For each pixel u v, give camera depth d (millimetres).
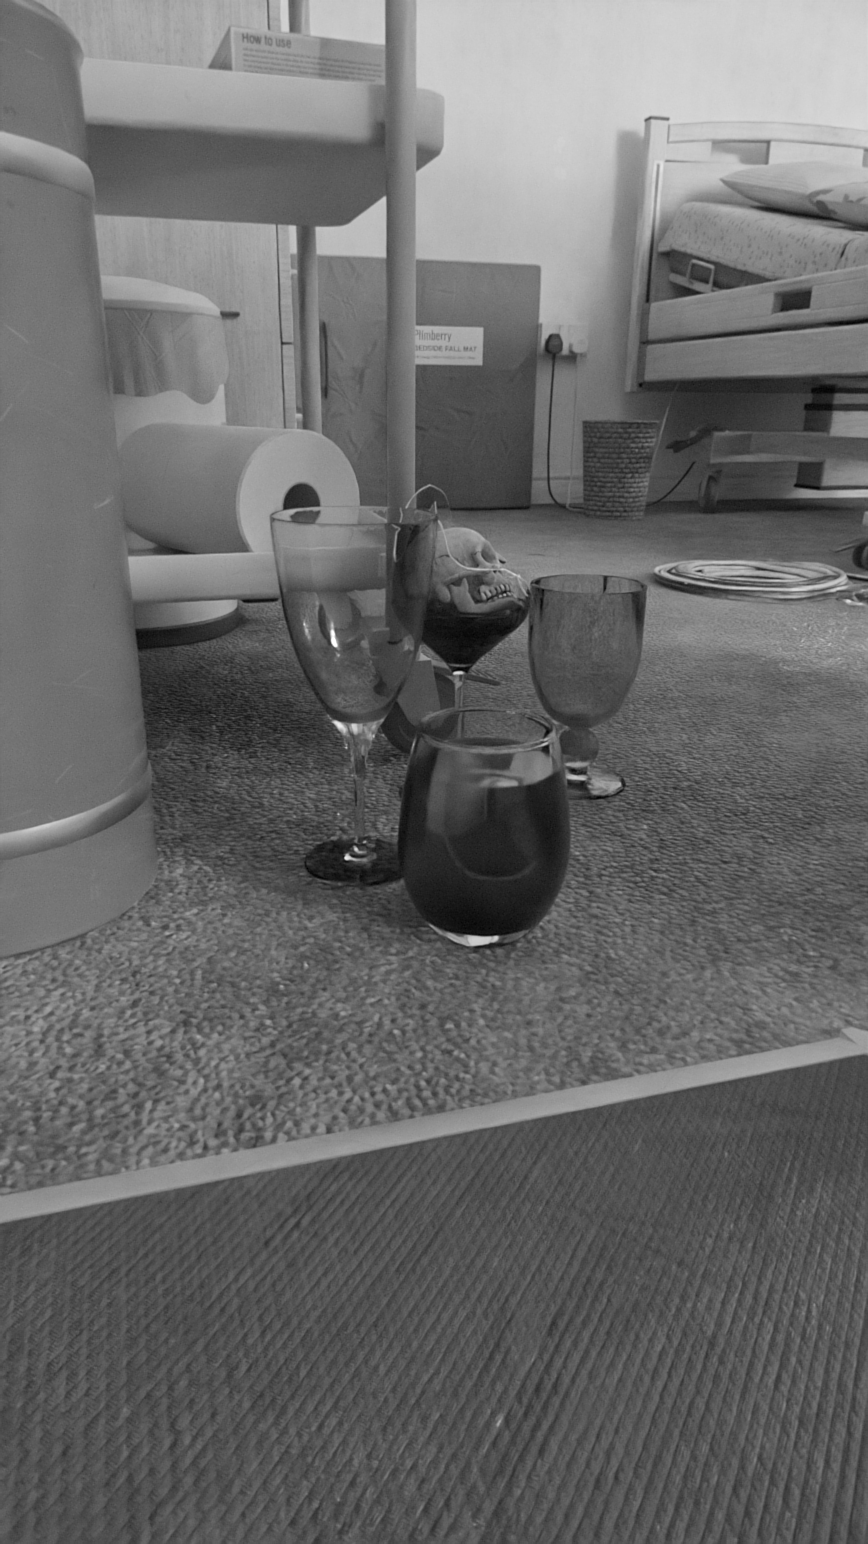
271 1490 274
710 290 2507
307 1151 397
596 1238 358
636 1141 405
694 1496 274
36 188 447
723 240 2437
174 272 1355
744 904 605
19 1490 274
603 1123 415
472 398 2622
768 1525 267
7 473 465
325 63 688
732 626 1355
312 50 683
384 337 2508
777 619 1401
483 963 539
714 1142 404
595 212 2722
